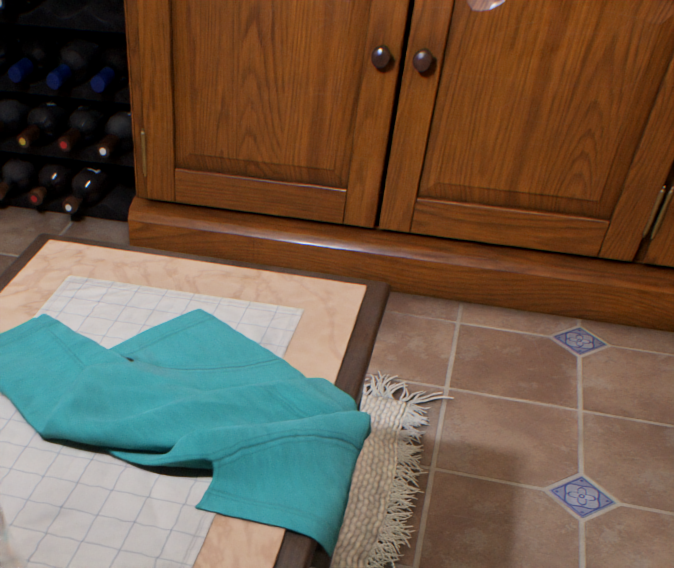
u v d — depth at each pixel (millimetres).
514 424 1351
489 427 1346
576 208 1464
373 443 1306
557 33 1285
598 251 1497
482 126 1410
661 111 1314
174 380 726
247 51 1437
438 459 1291
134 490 642
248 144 1552
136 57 1517
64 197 1882
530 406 1384
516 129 1398
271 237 1646
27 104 1827
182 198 1665
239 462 642
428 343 1519
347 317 817
